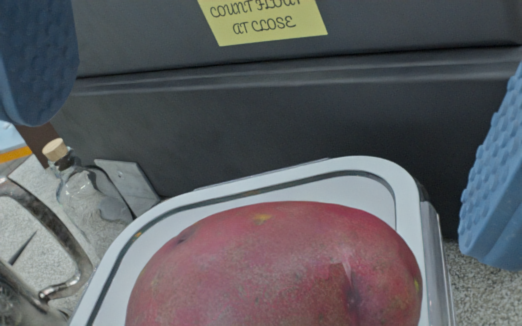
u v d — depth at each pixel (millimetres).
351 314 134
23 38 103
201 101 335
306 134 303
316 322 129
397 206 226
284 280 132
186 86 337
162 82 359
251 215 150
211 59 337
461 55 238
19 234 510
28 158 663
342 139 289
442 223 289
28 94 110
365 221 149
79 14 383
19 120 111
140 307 139
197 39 332
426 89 239
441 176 267
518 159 79
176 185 423
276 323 128
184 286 134
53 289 355
